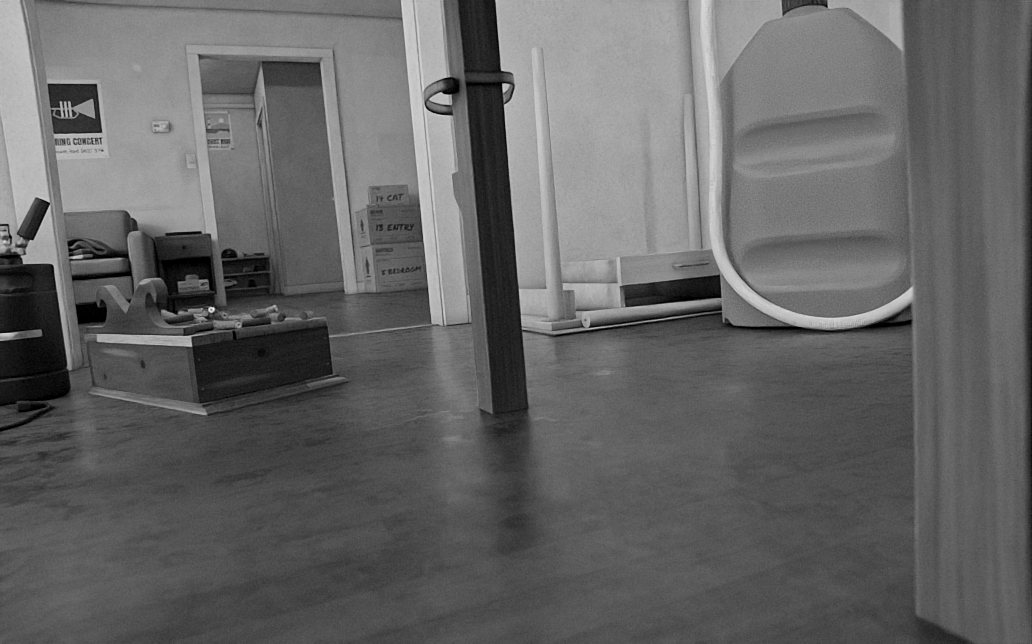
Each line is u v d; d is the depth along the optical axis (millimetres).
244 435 887
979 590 315
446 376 1215
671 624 363
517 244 2305
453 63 873
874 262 1396
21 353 1282
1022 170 279
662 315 1819
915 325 331
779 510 502
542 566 444
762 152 1463
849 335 1304
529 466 656
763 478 572
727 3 2511
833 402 805
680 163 2559
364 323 2577
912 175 323
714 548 449
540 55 1706
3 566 510
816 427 708
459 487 612
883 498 505
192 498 643
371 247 5536
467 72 844
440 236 2174
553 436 756
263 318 1163
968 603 320
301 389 1173
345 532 529
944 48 302
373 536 517
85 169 5141
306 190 7152
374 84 5999
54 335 1338
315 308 3994
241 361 1109
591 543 473
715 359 1164
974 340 304
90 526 583
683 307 1843
